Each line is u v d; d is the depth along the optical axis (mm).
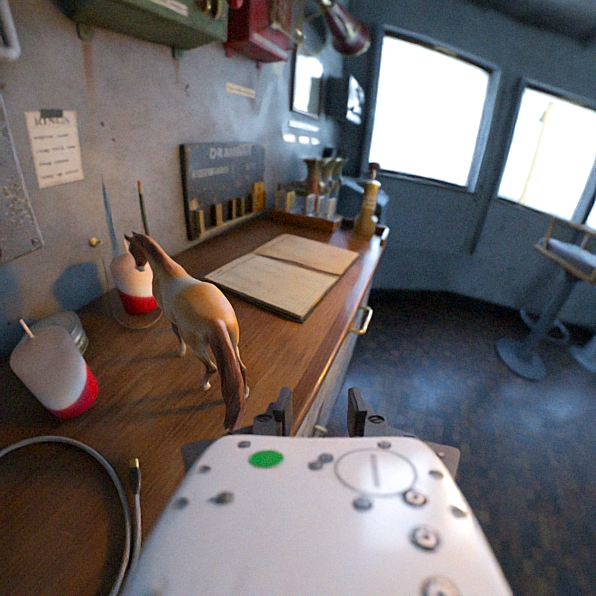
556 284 1691
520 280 1822
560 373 1381
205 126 501
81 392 207
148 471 181
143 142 383
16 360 157
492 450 970
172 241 544
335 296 447
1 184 150
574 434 954
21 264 257
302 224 760
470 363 1506
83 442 187
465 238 1840
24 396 208
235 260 521
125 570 108
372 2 885
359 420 133
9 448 152
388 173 1492
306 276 483
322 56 833
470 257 1906
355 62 1106
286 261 540
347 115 1023
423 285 2081
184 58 366
